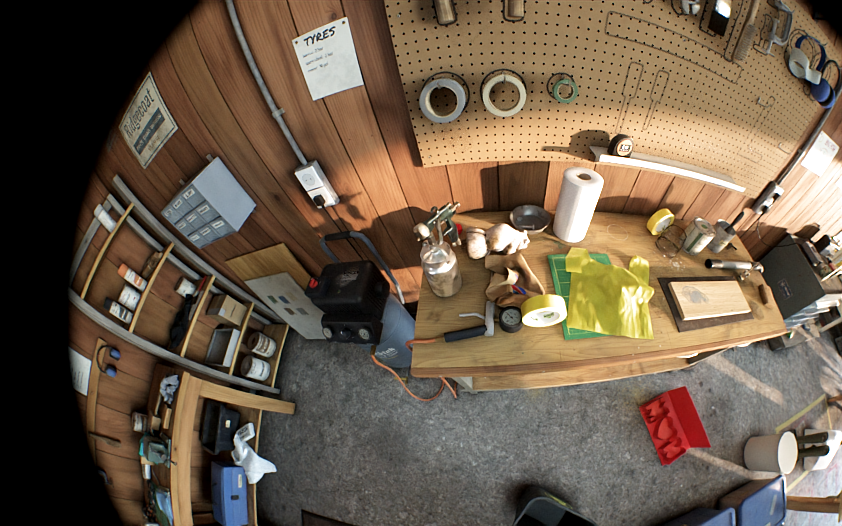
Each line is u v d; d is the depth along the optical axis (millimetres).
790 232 811
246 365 1152
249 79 233
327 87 358
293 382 1391
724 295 650
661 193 752
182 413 441
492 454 1230
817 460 737
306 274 1016
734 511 711
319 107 401
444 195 770
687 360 1221
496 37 319
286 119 391
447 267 575
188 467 374
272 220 704
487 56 361
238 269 886
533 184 750
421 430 1290
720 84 320
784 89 224
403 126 521
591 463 1184
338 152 545
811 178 462
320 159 547
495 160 636
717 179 538
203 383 619
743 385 1318
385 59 341
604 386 1403
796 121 288
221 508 513
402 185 708
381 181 678
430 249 546
